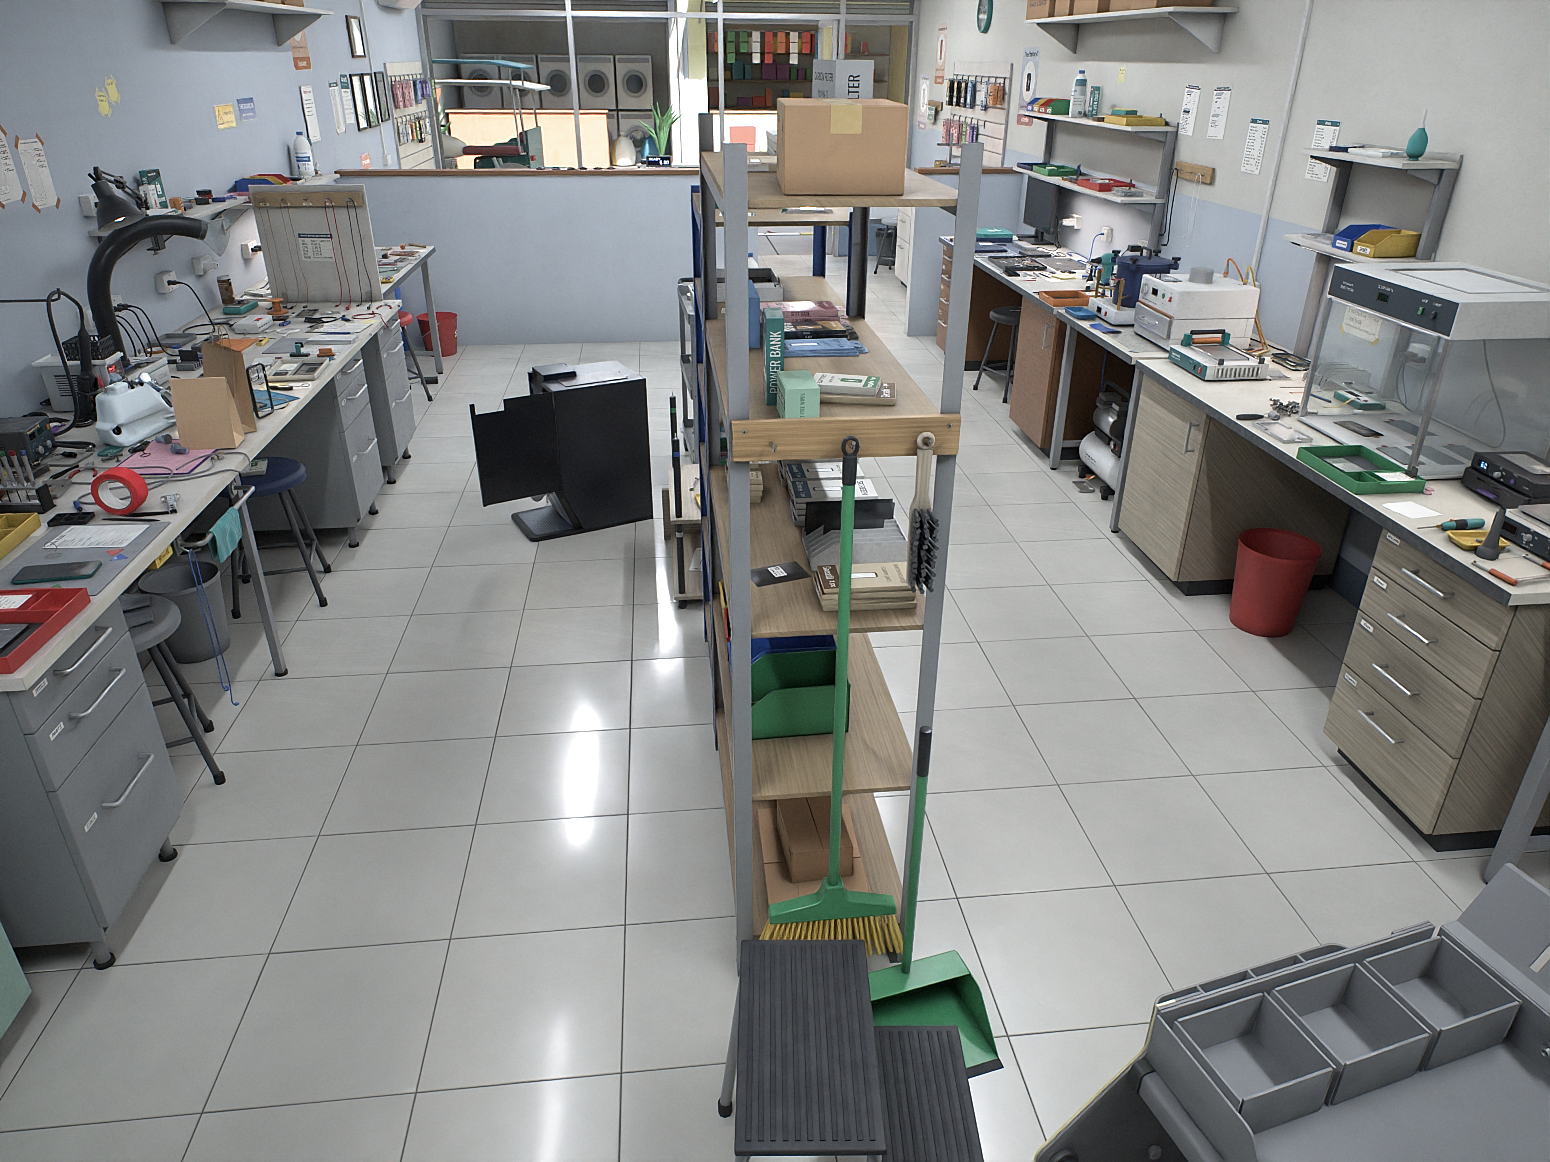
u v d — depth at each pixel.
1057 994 2.278
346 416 4.098
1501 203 3.145
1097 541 4.417
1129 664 3.522
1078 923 2.466
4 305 3.254
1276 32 4.228
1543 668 2.442
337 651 3.557
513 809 2.821
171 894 2.527
